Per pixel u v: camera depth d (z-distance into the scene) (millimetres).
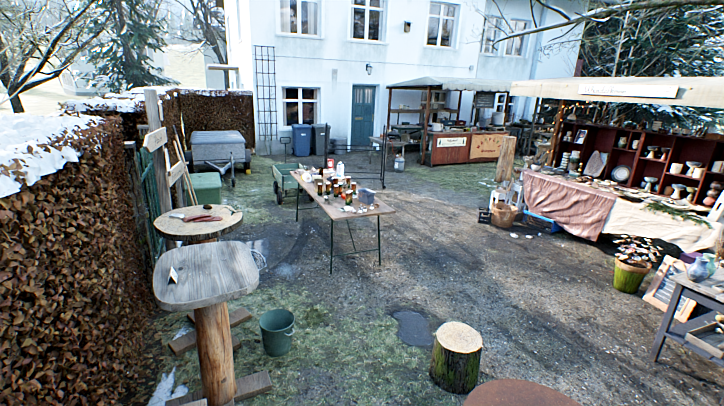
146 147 2343
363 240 4780
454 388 2438
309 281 3754
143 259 3053
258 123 9634
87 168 1842
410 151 11290
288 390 2425
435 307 3392
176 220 2570
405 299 3501
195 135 7375
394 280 3833
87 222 1855
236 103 9315
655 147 4420
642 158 4540
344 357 2726
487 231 5228
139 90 6970
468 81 8833
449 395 2432
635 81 4159
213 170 8107
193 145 6854
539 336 3045
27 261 1255
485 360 2755
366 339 2935
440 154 9220
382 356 2758
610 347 2945
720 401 2436
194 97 8962
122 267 2380
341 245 4610
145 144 2334
